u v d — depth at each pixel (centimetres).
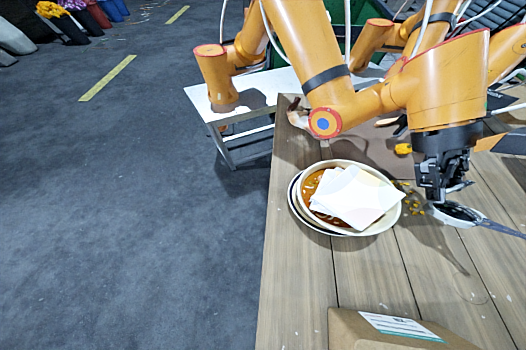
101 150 134.3
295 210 31.5
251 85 76.2
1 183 117.6
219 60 51.7
